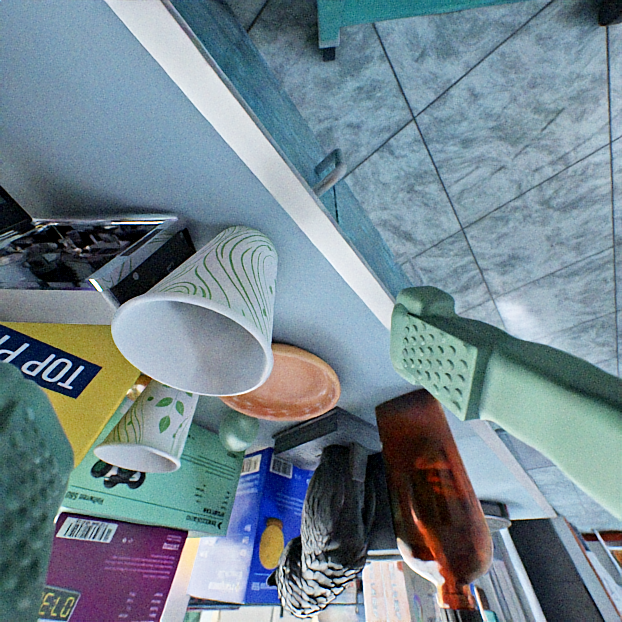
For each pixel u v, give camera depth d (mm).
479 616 201
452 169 626
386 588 718
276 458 496
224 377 159
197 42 132
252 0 458
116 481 323
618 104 532
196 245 203
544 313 928
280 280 223
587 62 492
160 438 239
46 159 165
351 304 238
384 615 687
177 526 355
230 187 172
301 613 295
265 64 425
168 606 455
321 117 568
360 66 510
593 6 446
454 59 497
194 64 131
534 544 2423
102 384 217
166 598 325
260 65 372
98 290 121
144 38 126
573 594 2130
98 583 292
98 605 284
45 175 172
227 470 451
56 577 273
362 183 657
